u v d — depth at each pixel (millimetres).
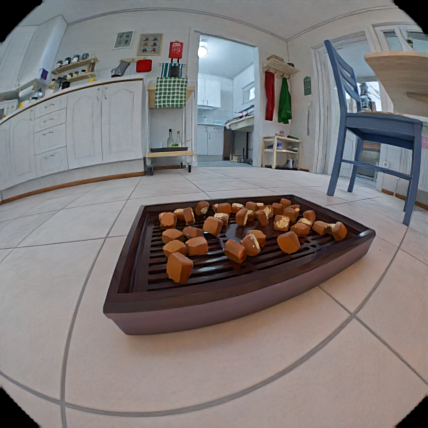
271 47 1603
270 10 914
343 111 538
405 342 59
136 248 200
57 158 888
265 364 104
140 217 276
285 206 385
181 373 96
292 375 88
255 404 68
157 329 123
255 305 151
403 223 380
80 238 299
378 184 1160
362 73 1635
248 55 2306
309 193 762
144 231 274
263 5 836
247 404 68
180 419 54
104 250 268
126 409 50
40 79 605
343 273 210
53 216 420
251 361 109
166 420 50
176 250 192
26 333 64
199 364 107
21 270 151
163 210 347
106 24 729
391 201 767
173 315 120
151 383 82
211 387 85
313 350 109
